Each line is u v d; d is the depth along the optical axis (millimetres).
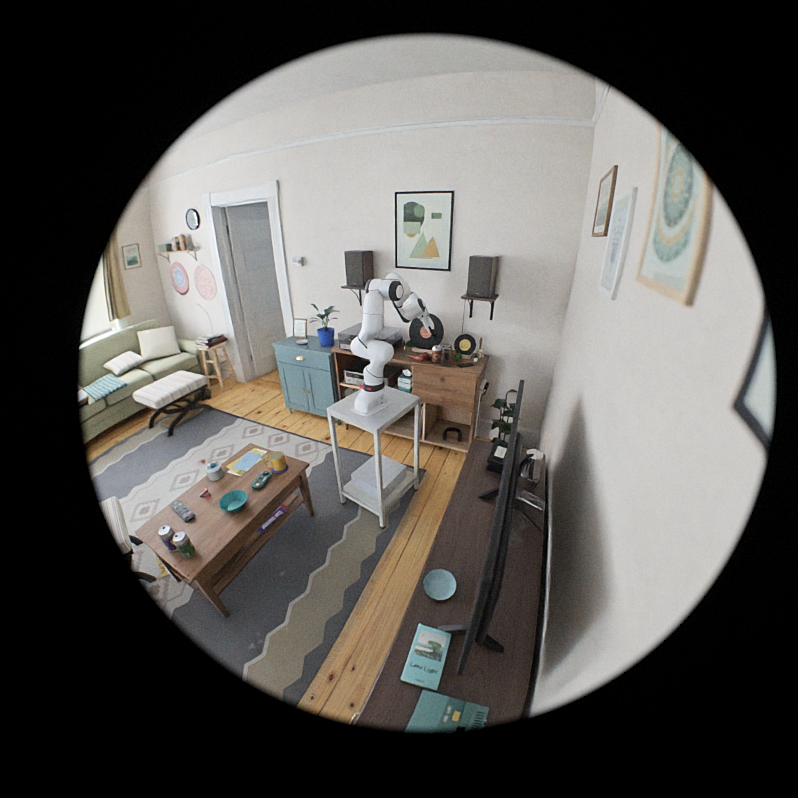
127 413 2692
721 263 337
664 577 347
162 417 2908
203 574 1171
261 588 1491
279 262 2772
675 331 466
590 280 1355
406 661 825
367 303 1525
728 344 314
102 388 2505
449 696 735
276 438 2696
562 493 1167
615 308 867
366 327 1558
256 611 1377
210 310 3404
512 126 1765
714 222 350
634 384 625
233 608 1370
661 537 388
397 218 2258
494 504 1407
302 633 1309
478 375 2132
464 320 2426
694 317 407
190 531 1298
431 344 2439
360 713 676
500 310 2298
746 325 278
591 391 1015
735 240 296
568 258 1993
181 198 2882
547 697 609
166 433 2662
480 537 1245
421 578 1079
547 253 2026
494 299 2061
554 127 1689
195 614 1293
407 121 1948
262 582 1523
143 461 2285
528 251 2063
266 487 1597
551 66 1453
